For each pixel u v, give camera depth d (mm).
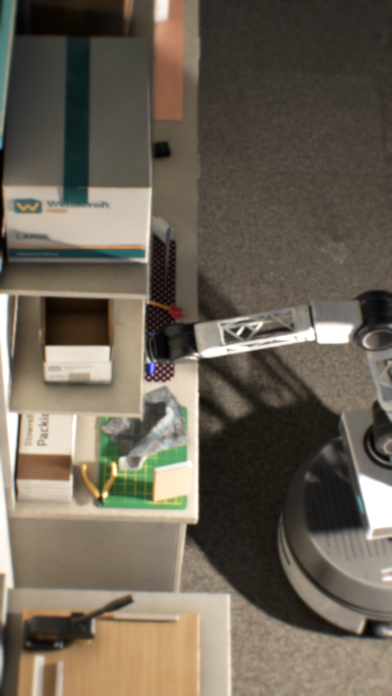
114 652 3596
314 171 5586
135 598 3423
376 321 3627
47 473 3748
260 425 4986
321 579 4432
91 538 3926
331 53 5919
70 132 3003
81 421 3962
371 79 5854
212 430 4967
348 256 5381
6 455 3577
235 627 4595
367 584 4364
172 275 4228
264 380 5082
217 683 3590
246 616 4617
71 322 3598
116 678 3561
